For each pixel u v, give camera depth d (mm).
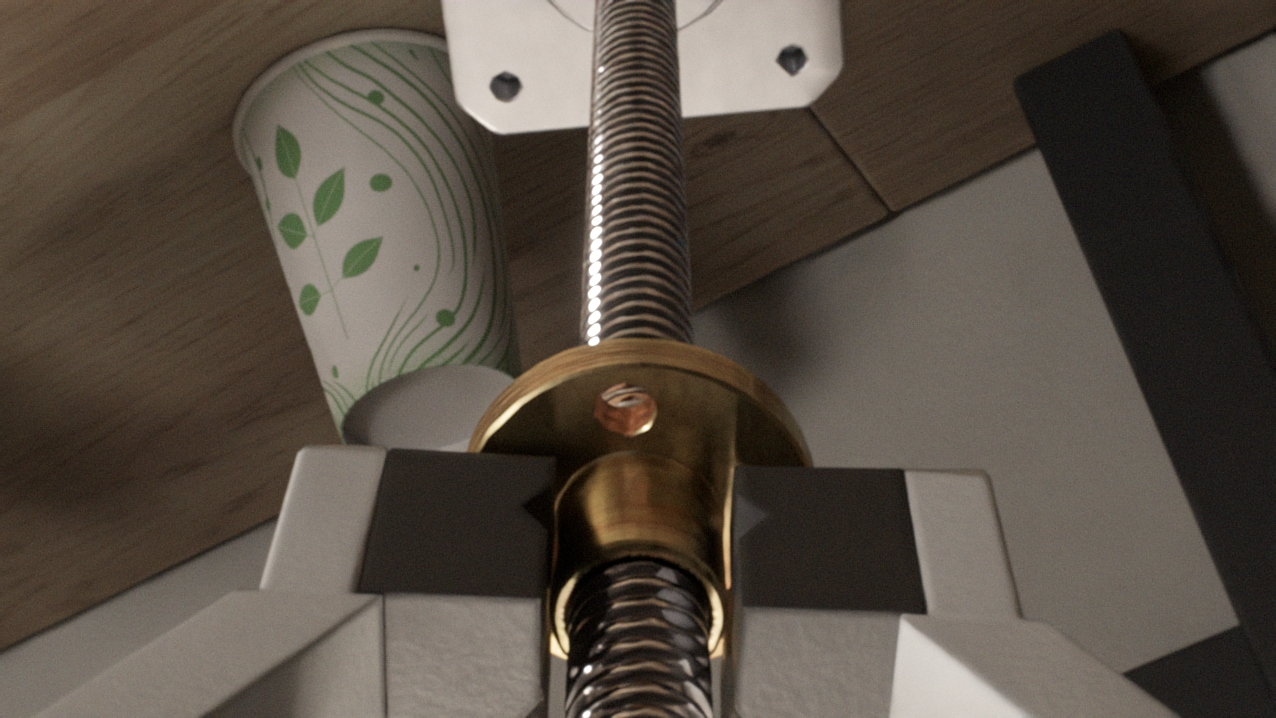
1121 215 728
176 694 108
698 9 243
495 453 137
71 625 932
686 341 156
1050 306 792
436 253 641
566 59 248
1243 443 681
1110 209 731
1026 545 762
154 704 107
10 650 941
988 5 731
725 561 140
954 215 822
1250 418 683
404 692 121
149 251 732
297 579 118
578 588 130
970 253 814
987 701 112
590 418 136
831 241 823
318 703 115
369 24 668
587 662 122
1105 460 761
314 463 129
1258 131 782
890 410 804
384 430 655
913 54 743
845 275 833
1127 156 735
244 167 703
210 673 110
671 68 200
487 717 122
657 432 136
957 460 785
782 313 839
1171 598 733
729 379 135
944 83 760
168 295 754
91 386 787
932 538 124
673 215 173
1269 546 666
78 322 755
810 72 248
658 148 181
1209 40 777
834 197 800
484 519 124
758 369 834
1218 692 672
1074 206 737
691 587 129
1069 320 786
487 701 121
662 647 122
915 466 791
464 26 246
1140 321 711
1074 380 777
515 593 118
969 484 129
